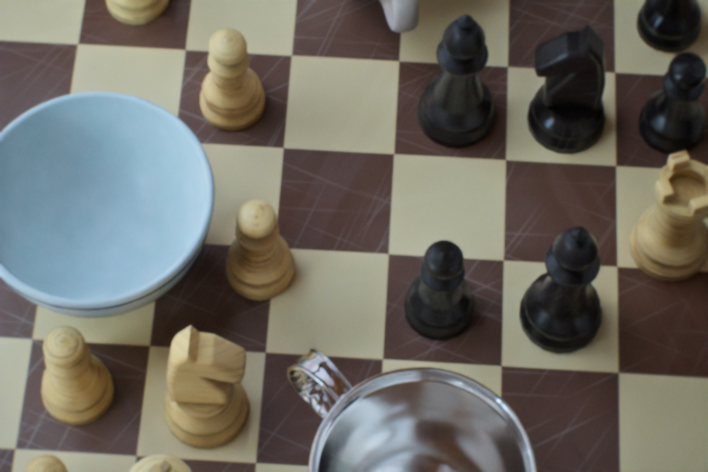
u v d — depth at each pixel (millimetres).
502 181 733
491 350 697
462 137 735
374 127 744
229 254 703
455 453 661
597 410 686
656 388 690
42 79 755
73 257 701
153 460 592
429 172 734
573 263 651
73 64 758
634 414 685
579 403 687
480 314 705
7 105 749
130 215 709
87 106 693
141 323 702
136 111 693
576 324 687
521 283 711
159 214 705
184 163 692
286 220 724
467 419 642
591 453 678
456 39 692
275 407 686
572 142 734
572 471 674
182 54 761
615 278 712
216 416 668
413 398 639
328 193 730
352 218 724
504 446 633
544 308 687
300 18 770
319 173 734
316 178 733
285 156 738
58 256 700
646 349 698
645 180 733
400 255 717
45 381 677
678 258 701
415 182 732
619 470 675
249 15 770
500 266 714
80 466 675
